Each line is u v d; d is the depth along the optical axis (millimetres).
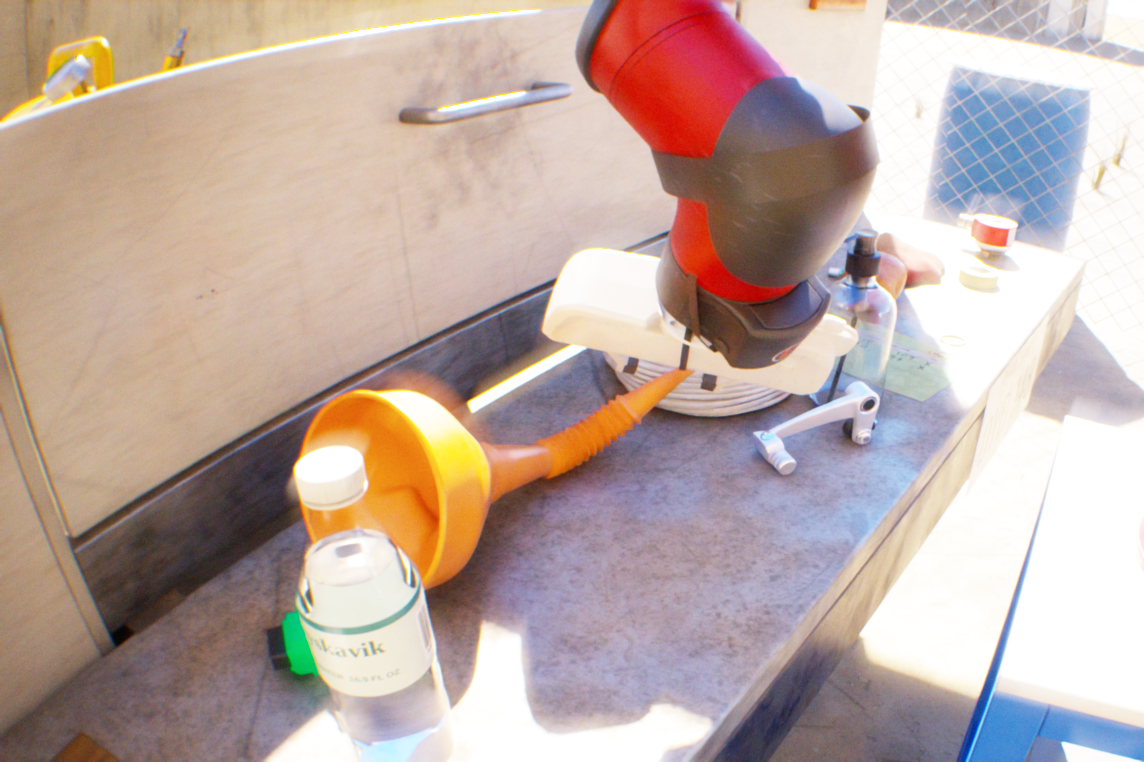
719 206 442
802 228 445
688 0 422
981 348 1048
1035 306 1192
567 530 686
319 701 513
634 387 846
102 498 495
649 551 674
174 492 552
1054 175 2525
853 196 441
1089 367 2423
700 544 687
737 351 545
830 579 668
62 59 648
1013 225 1337
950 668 1400
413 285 715
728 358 560
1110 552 708
